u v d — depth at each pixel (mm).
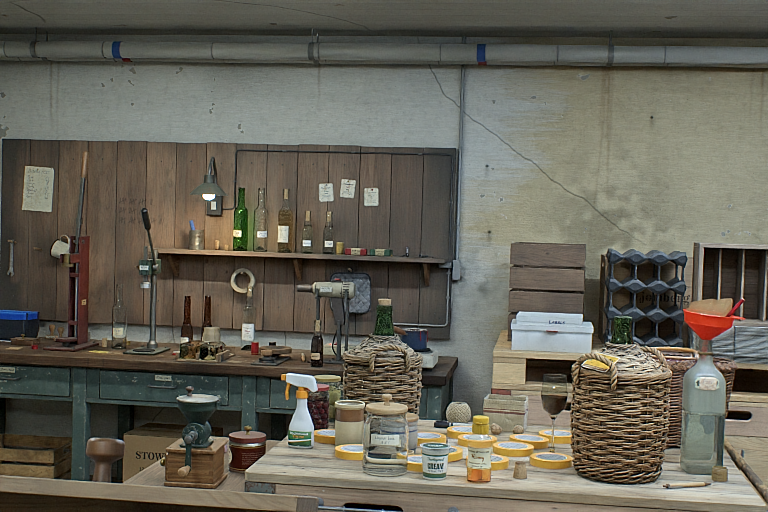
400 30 4854
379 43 4825
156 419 5241
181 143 5140
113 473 5281
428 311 4997
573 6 4190
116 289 5209
